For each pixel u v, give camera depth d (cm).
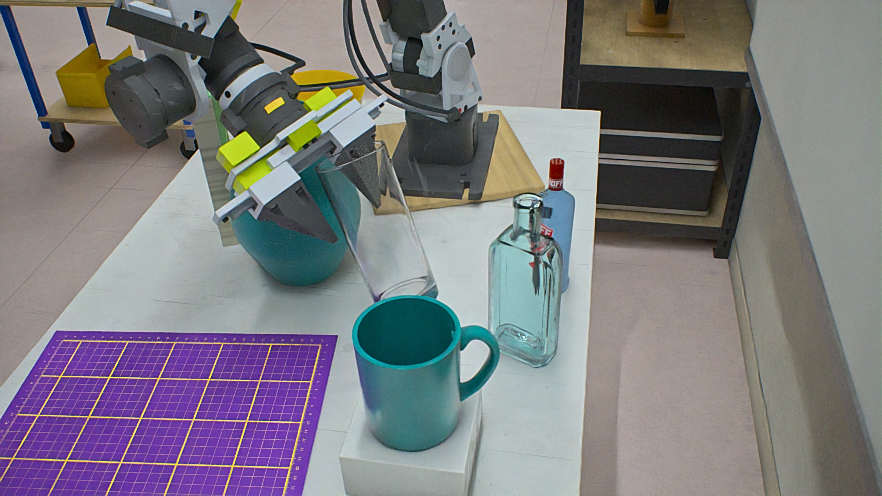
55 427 71.9
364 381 59.5
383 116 118.5
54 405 74.0
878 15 76.3
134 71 64.5
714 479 152.2
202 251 93.1
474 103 100.9
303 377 75.8
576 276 86.8
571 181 102.2
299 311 83.9
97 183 249.1
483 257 90.1
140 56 329.6
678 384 172.2
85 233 227.2
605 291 198.0
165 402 73.9
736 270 193.3
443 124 98.8
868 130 76.8
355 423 64.9
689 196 201.7
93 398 74.6
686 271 203.0
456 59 93.9
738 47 186.4
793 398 138.3
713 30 195.1
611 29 197.7
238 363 77.7
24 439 70.8
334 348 78.8
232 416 72.2
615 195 205.7
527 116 116.8
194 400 73.9
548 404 72.3
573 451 67.9
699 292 196.2
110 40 345.6
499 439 69.3
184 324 82.9
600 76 183.0
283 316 83.4
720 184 216.6
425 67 92.4
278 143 69.3
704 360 177.6
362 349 58.0
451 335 61.8
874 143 75.0
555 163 76.1
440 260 90.0
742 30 194.5
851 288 78.1
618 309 192.4
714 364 176.5
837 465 113.2
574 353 77.4
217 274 89.5
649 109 202.0
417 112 94.0
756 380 163.5
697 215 205.3
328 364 77.1
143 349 79.7
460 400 63.7
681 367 176.2
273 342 79.9
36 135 277.0
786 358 145.0
